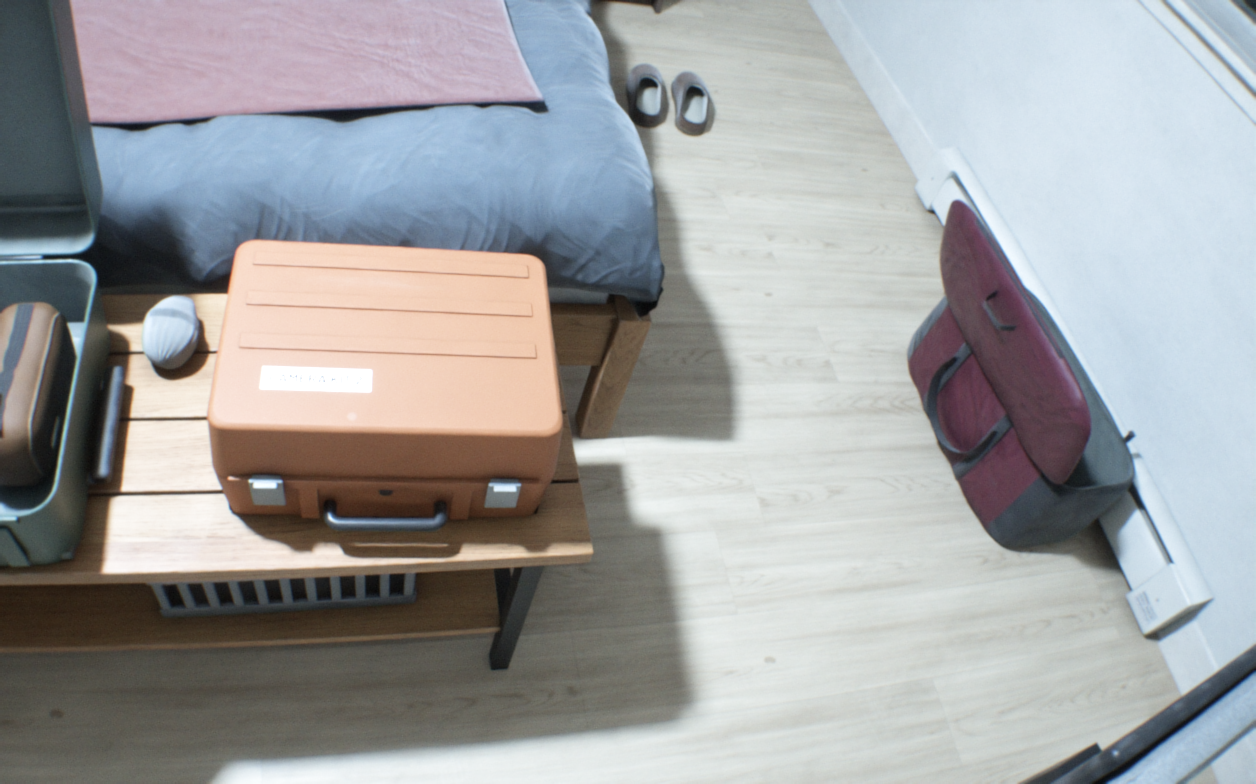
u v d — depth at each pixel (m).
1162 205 1.834
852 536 1.818
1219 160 1.678
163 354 1.086
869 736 1.551
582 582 1.611
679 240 2.249
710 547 1.722
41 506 0.840
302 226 1.234
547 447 1.002
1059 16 2.098
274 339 0.967
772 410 1.976
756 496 1.822
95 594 1.206
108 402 1.028
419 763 1.344
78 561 0.941
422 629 1.312
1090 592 1.876
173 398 1.103
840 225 2.459
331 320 1.005
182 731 1.273
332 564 1.026
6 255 1.009
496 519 1.118
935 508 1.917
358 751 1.330
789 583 1.713
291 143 1.241
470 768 1.359
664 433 1.864
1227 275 1.676
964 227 1.733
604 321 1.542
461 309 1.059
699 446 1.866
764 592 1.688
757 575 1.708
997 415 1.825
